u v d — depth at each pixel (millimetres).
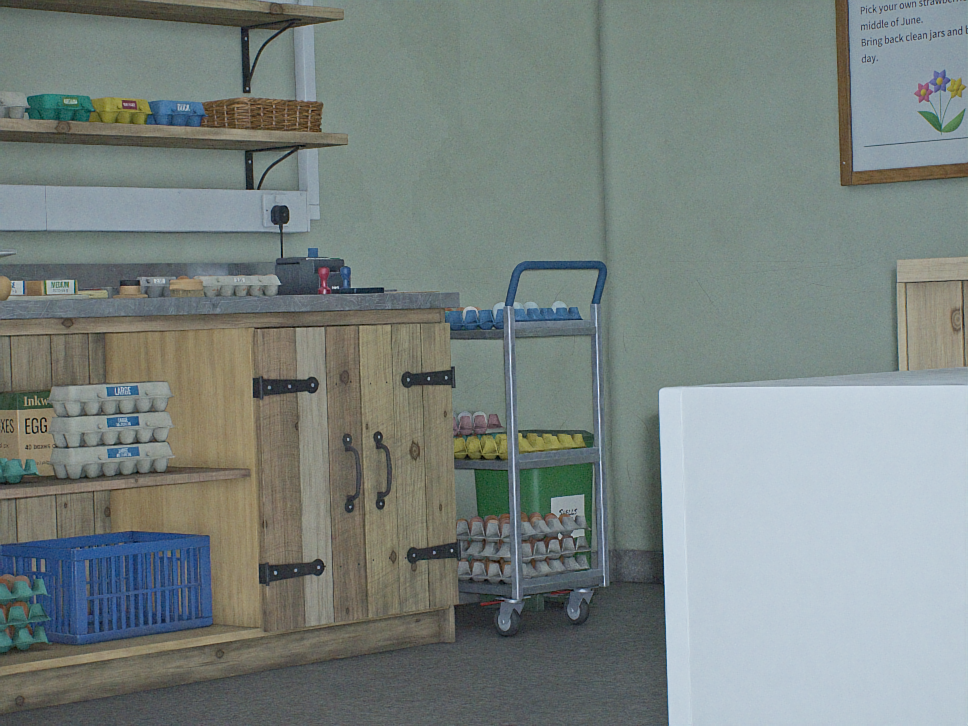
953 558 1922
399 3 6986
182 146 6349
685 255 7400
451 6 7138
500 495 6962
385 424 6097
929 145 6759
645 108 7489
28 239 6058
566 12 7498
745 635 2055
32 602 5724
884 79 6855
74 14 6166
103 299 5454
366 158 6887
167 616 5792
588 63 7569
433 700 5340
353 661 5998
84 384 5721
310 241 6731
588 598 6570
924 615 1941
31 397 5769
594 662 5849
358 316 6065
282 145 6421
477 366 7200
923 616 1941
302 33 6666
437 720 5070
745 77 7218
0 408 5790
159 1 6019
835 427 1989
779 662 2033
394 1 6972
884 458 1960
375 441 6069
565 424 7475
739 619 2058
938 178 6732
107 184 6234
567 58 7499
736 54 7239
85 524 6158
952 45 6697
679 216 7411
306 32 6672
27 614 5522
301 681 5688
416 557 6166
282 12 6308
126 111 6018
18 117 5809
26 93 6058
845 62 6930
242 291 6201
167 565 5794
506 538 6359
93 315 5432
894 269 6877
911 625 1949
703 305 7358
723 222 7294
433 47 7083
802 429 2010
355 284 6851
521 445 6377
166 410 6042
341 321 6024
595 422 6539
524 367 7346
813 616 2010
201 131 6110
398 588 6124
